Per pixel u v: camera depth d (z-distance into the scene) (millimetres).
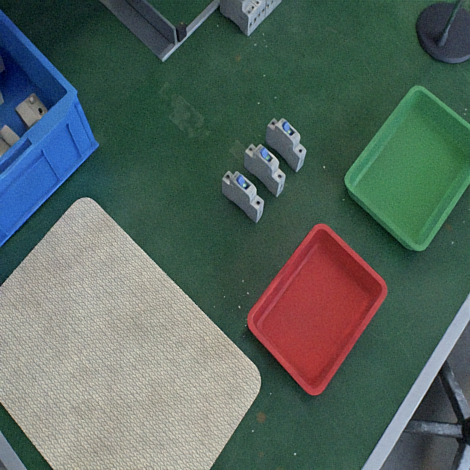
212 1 987
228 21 970
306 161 864
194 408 721
